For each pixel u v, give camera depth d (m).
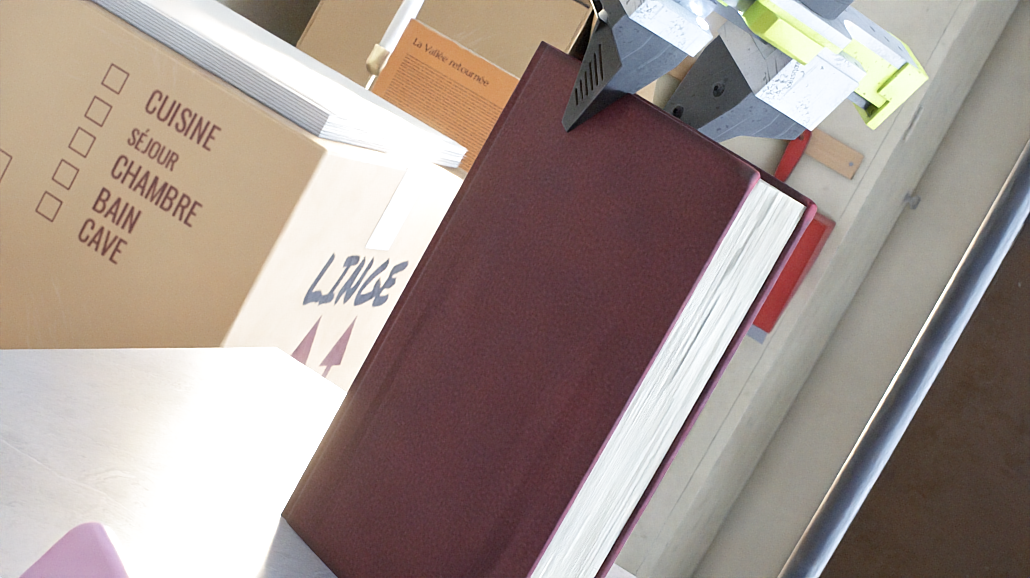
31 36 1.389
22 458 0.812
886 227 4.036
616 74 0.845
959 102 4.051
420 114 2.112
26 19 1.390
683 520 3.637
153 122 1.366
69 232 1.380
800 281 3.537
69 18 1.382
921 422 4.131
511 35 2.399
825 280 3.630
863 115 0.917
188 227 1.358
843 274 3.814
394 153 1.513
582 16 2.380
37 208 1.386
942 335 1.093
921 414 4.131
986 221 1.091
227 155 1.353
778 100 0.873
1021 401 4.085
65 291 1.380
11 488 0.774
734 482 4.012
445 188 1.577
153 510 0.842
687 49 0.838
